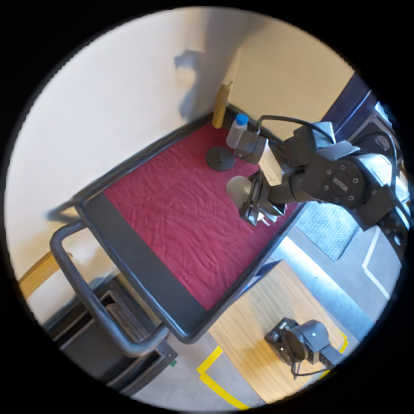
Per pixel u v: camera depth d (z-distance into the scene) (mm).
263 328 509
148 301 383
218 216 507
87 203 480
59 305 843
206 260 454
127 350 311
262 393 429
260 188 328
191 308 406
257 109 654
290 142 273
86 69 277
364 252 1460
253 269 439
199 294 420
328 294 1274
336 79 403
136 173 534
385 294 1311
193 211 505
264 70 533
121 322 772
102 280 1068
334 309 1230
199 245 468
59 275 670
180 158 574
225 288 432
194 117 633
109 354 743
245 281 424
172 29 331
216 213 511
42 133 296
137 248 448
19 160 287
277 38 433
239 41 494
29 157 304
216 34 419
